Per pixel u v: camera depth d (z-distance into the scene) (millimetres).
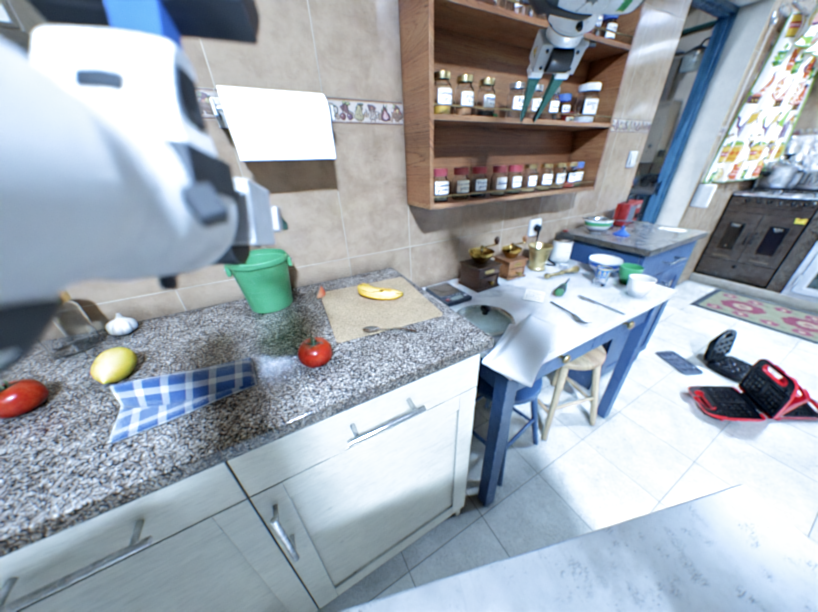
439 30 810
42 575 368
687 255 1470
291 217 828
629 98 1348
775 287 2501
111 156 99
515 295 1093
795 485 1147
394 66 798
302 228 856
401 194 970
